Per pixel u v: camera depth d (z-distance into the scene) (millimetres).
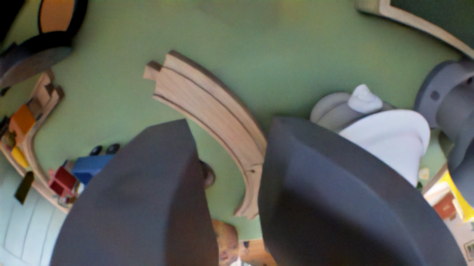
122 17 64
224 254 283
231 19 88
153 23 77
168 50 96
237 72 120
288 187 54
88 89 95
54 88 72
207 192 244
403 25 86
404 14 59
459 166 111
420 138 83
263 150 177
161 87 107
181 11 76
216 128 149
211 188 237
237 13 85
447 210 2401
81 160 121
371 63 118
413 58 109
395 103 151
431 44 93
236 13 85
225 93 121
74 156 148
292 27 96
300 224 55
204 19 85
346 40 103
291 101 145
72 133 121
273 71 123
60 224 304
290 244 65
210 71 116
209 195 251
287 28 97
